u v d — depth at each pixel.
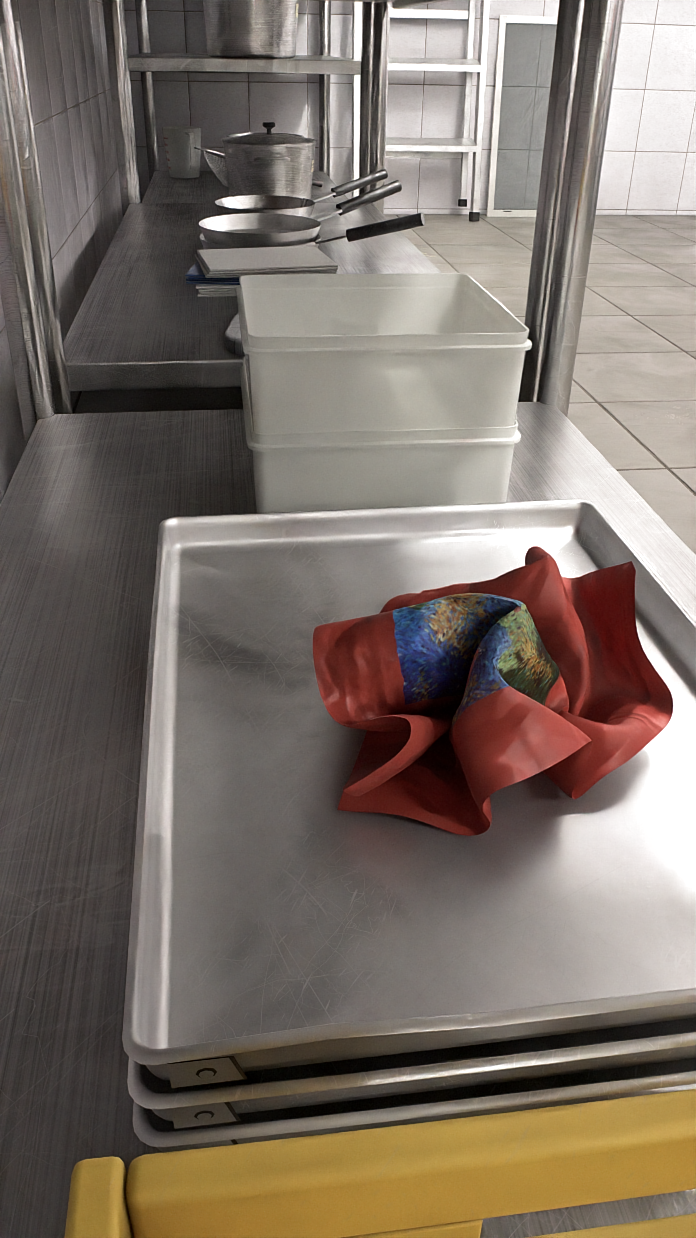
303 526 0.654
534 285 1.122
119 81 2.074
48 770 0.530
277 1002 0.347
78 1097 0.366
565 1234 0.258
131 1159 0.346
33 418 1.011
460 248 2.869
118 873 0.466
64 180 1.710
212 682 0.518
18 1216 0.328
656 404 1.649
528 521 0.676
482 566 0.638
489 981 0.356
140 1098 0.316
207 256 1.472
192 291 1.448
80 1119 0.359
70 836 0.487
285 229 1.778
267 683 0.518
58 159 1.656
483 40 3.055
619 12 0.884
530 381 1.178
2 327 1.174
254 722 0.488
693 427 1.553
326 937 0.372
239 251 1.511
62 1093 0.368
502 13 3.131
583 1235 0.257
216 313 1.334
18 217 0.911
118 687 0.599
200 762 0.461
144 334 1.234
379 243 1.821
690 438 1.509
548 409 1.070
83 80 2.027
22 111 0.956
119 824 0.495
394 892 0.392
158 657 0.503
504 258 2.749
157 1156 0.210
